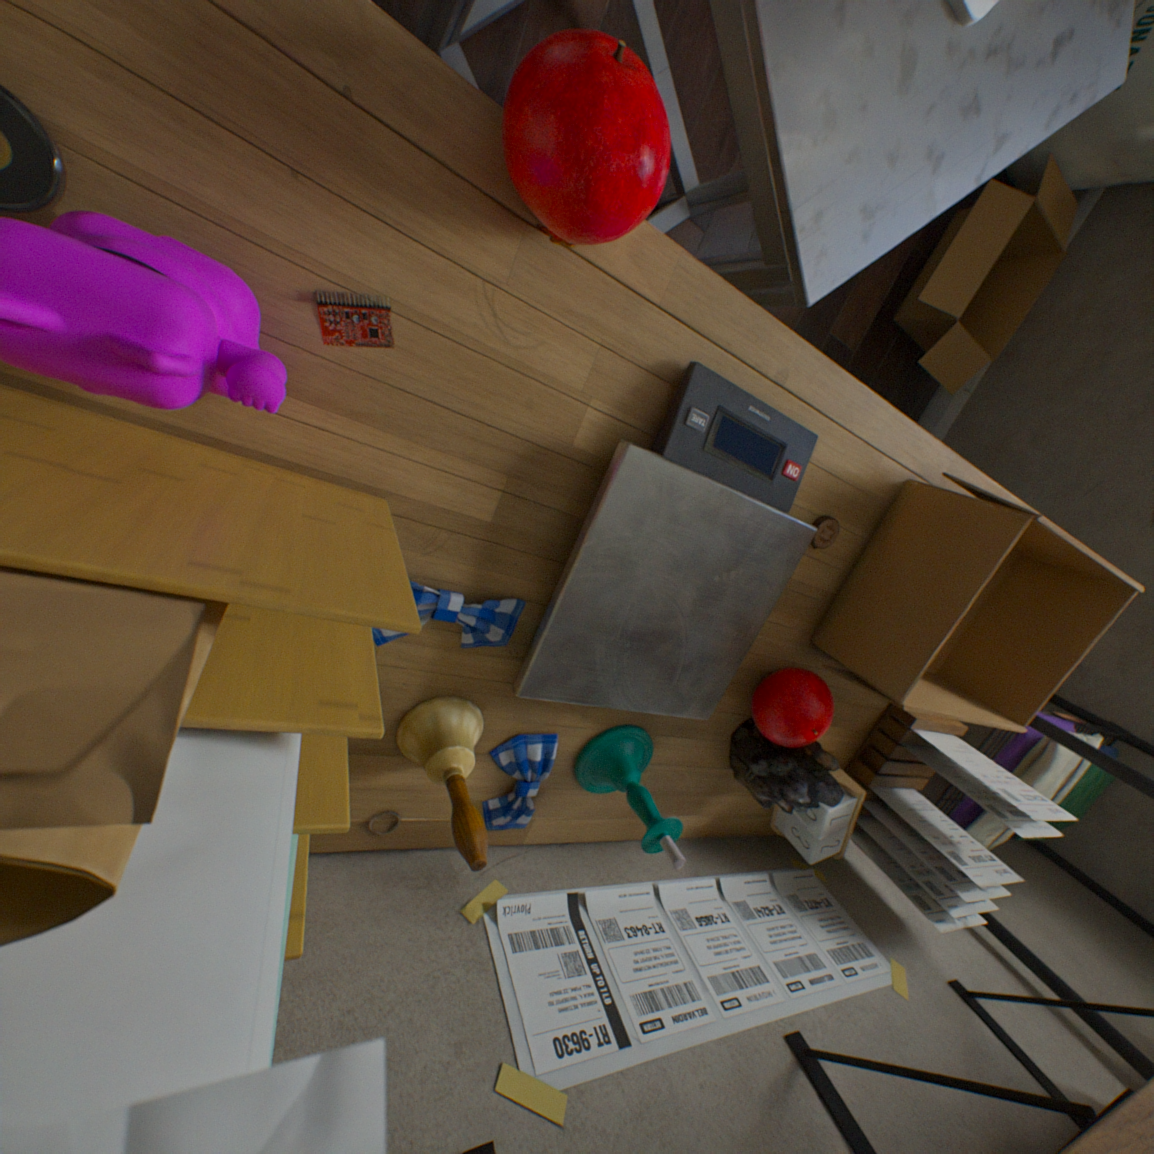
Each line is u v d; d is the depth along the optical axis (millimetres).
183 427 338
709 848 822
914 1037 662
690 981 593
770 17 398
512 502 448
